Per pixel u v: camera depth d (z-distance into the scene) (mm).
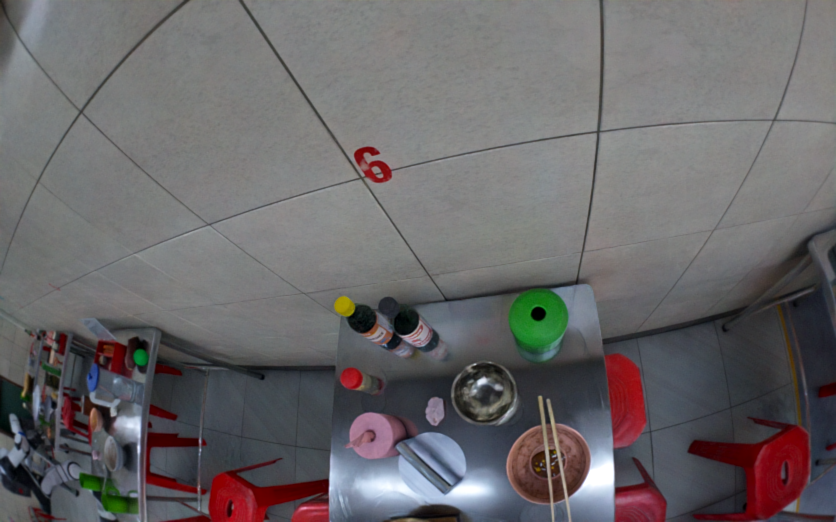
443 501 572
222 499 971
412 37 270
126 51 221
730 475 820
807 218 475
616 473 1028
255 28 245
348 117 351
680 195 456
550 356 651
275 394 1631
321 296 784
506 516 524
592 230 551
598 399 580
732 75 252
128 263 634
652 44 250
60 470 992
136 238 541
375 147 393
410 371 725
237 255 611
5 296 1044
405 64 296
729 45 221
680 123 335
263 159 398
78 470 1136
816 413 709
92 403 978
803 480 407
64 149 306
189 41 239
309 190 457
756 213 481
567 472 521
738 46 217
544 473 539
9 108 186
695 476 891
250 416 1609
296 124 354
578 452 525
